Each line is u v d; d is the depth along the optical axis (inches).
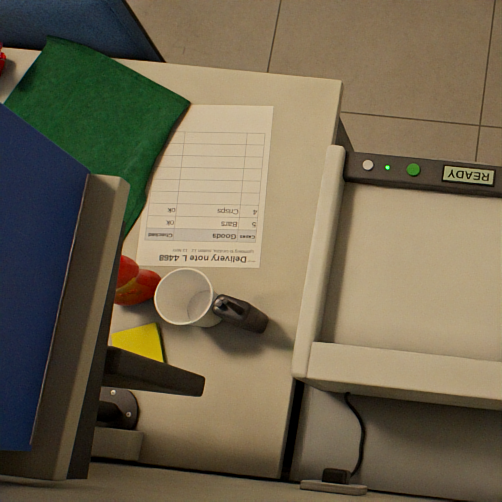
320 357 47.07
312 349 47.18
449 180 49.91
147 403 53.38
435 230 50.26
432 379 46.71
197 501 28.62
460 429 54.32
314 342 47.30
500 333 48.77
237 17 92.05
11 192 24.85
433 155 88.05
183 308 53.71
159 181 56.80
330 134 57.47
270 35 91.50
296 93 58.21
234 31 91.66
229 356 54.02
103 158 57.08
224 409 53.24
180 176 56.87
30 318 26.44
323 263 48.30
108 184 29.26
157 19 92.11
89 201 29.12
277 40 91.35
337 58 90.76
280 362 53.89
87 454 29.85
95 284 28.44
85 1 54.03
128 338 53.96
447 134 88.58
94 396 29.91
